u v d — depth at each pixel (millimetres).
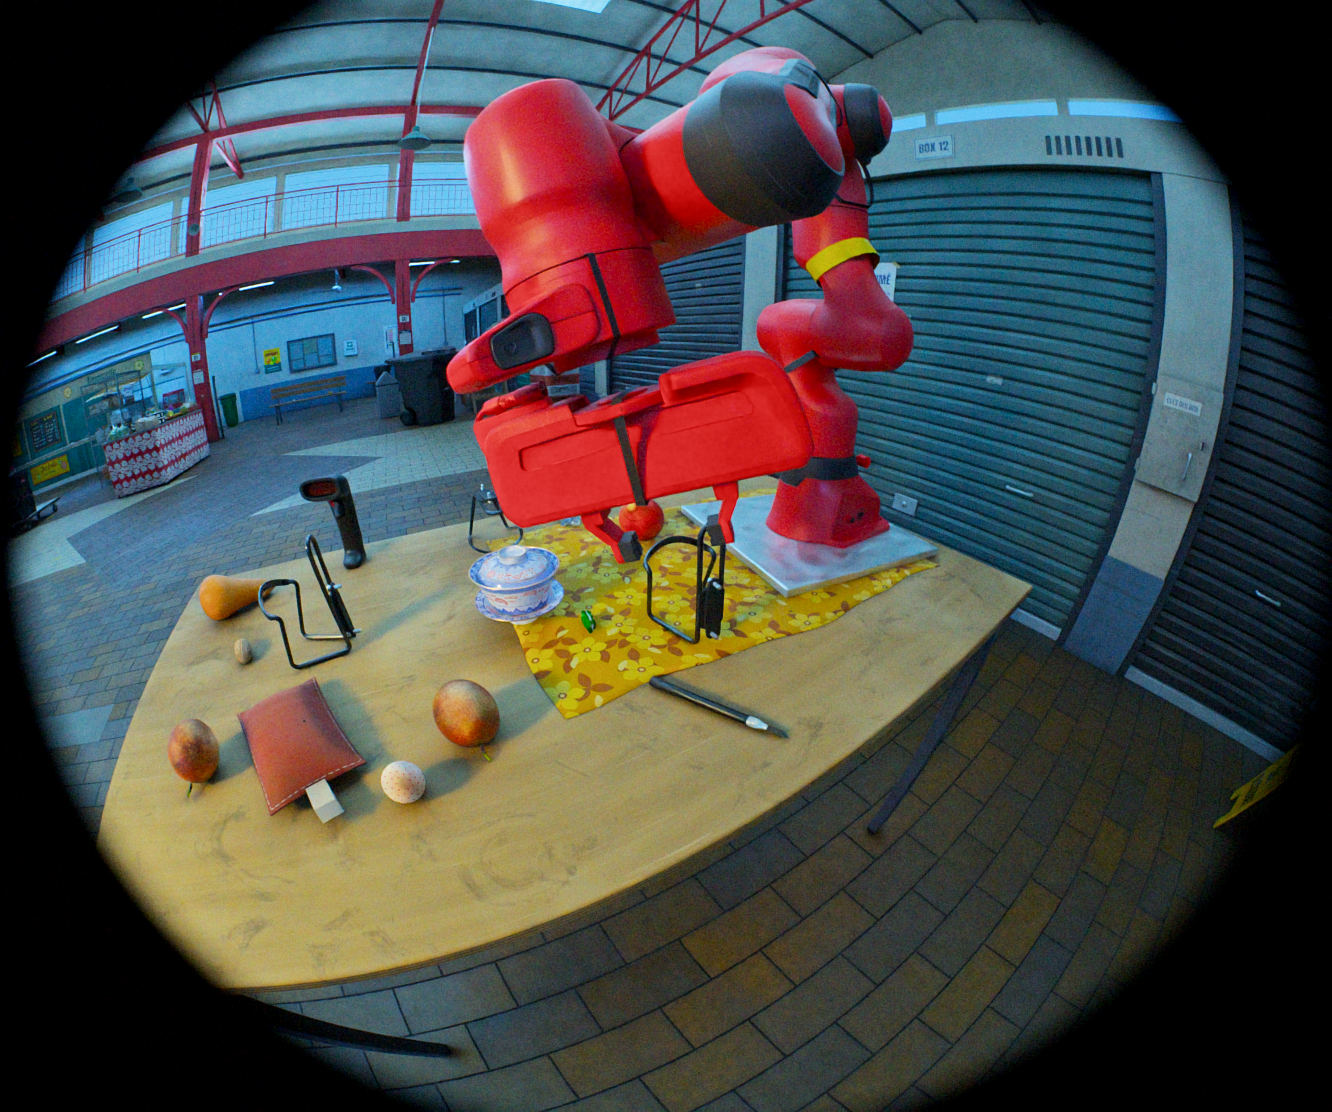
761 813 296
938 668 440
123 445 3132
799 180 180
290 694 317
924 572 644
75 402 4307
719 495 277
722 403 245
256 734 267
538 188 174
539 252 192
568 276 195
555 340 201
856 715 386
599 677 434
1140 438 1151
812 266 539
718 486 274
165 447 3681
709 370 226
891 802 867
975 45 4202
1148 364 1044
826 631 512
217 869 164
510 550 498
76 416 4432
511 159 166
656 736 368
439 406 5921
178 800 200
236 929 129
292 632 451
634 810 297
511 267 202
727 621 529
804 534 698
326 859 212
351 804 263
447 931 188
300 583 558
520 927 201
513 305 216
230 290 5545
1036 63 3538
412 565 630
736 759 345
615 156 189
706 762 342
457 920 197
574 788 313
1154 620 1188
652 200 218
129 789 179
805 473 668
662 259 279
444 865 234
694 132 172
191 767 211
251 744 267
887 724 375
